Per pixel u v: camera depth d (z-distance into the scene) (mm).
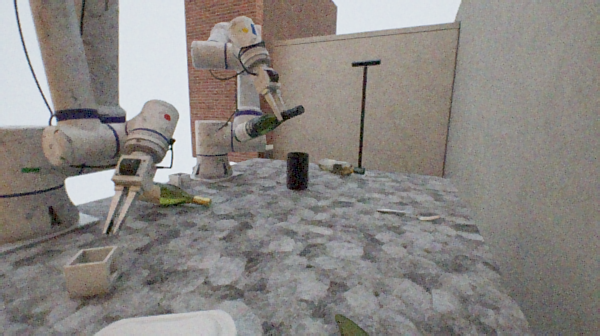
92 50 742
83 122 624
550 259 940
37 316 417
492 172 1765
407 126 4955
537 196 1089
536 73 1214
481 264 596
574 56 911
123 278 520
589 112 801
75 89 615
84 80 634
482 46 2466
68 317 418
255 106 1359
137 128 649
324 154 5762
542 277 982
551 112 1039
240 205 945
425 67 4678
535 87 1211
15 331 387
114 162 848
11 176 625
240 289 497
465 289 508
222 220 811
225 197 1030
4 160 615
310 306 456
